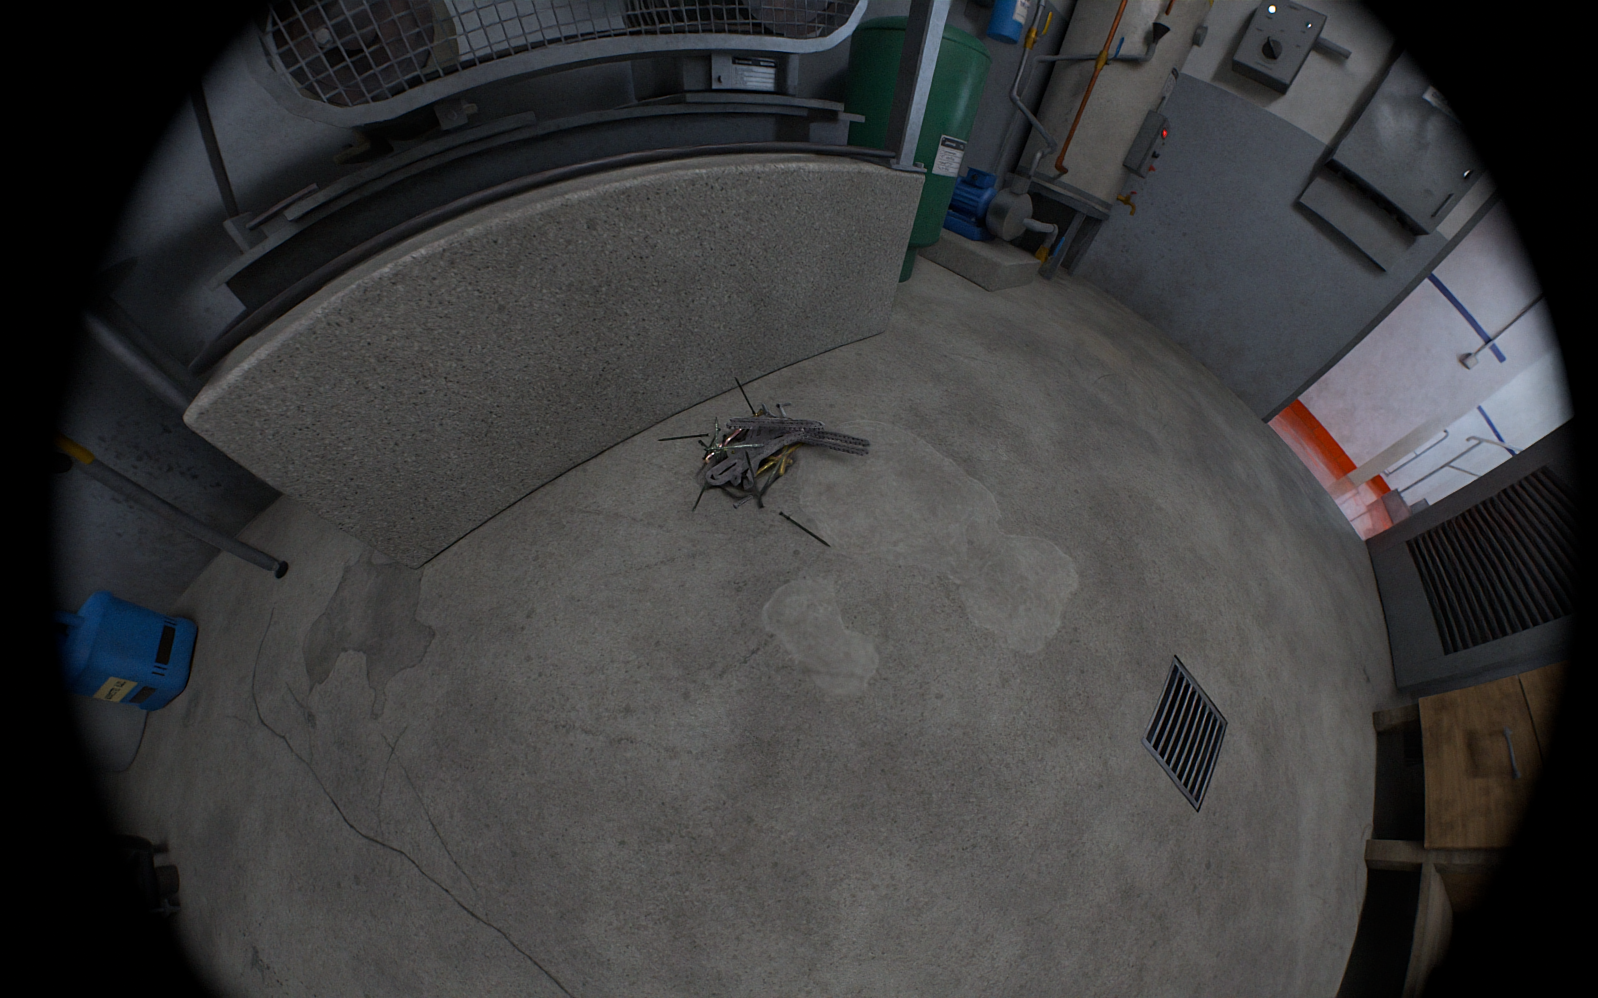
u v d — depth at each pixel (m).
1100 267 1.412
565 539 0.456
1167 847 0.293
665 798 0.318
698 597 0.438
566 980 0.188
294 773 0.197
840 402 0.648
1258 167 0.541
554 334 0.345
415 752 0.278
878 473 0.568
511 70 0.135
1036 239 1.584
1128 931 0.237
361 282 0.158
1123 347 1.063
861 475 0.562
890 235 0.556
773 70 0.318
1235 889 0.237
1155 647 0.454
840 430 0.609
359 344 0.186
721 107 0.315
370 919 0.147
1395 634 0.482
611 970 0.207
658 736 0.351
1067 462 0.644
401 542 0.348
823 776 0.348
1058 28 0.582
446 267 0.209
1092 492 0.610
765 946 0.246
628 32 0.162
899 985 0.226
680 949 0.233
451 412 0.310
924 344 0.798
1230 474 0.760
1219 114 0.516
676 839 0.297
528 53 0.131
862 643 0.430
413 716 0.299
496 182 0.251
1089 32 0.475
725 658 0.404
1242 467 0.803
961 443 0.628
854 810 0.331
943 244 1.079
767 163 0.341
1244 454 0.856
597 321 0.372
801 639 0.425
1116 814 0.325
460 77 0.113
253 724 0.196
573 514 0.478
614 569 0.444
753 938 0.250
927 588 0.475
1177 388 0.986
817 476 0.553
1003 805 0.338
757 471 0.536
